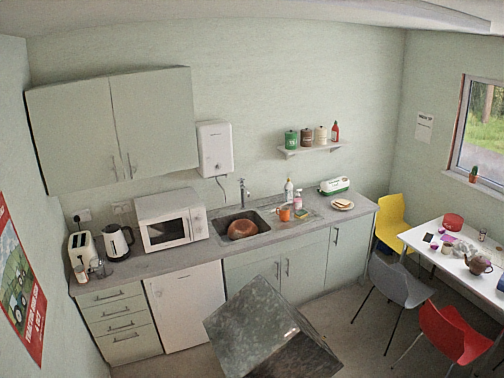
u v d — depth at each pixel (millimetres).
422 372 2131
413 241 2500
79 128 1710
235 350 1691
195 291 2209
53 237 1734
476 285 1965
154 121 1903
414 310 2736
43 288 1326
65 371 1250
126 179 1961
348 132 3011
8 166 1184
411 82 2969
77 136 1722
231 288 2342
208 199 2635
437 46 2574
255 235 2323
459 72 2446
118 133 1830
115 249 2007
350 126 2994
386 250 3529
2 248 968
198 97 2272
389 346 2399
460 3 977
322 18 2256
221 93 2336
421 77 2840
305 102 2679
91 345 1918
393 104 3137
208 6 1458
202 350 2435
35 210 1484
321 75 2642
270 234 2337
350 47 2654
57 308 1453
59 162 1725
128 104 1791
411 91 2999
